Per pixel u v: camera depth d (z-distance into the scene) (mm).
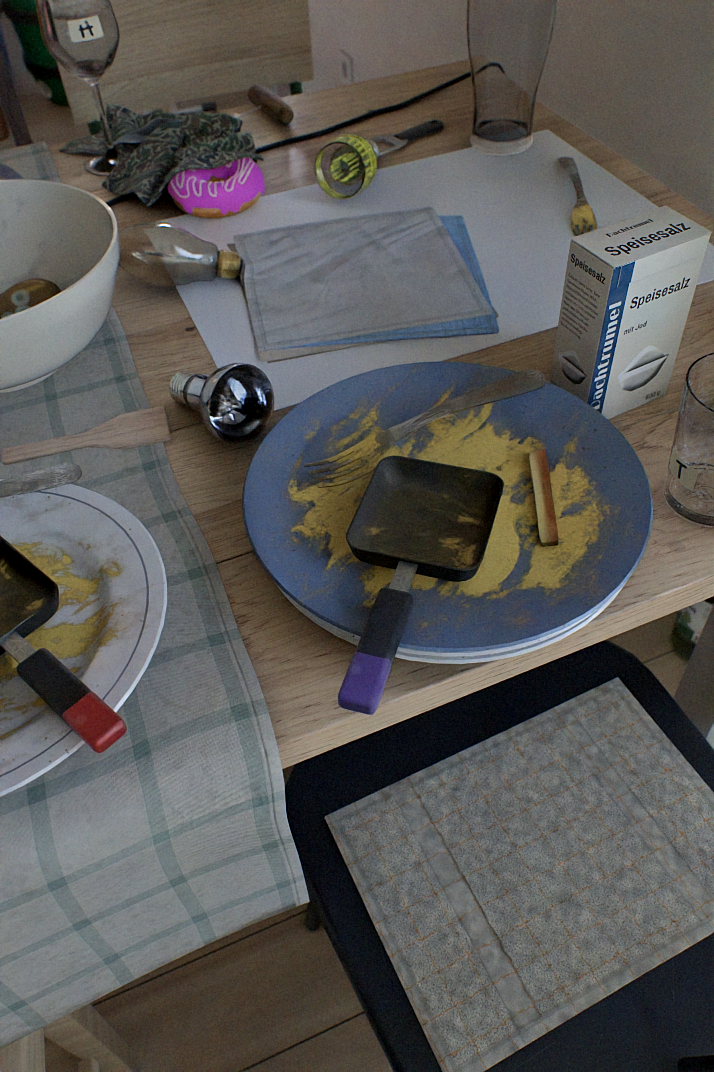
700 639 915
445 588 523
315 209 911
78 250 767
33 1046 670
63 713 467
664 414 664
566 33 1456
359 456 599
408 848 743
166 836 474
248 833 512
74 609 549
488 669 522
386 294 786
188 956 1119
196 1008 1077
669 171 1331
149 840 469
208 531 602
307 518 564
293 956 1113
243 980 1096
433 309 766
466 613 505
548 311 764
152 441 662
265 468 586
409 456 606
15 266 786
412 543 544
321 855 746
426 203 909
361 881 725
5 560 573
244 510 555
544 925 695
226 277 815
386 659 458
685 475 562
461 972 674
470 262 820
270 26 1349
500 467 594
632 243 570
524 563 535
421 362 654
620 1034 644
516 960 678
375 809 768
